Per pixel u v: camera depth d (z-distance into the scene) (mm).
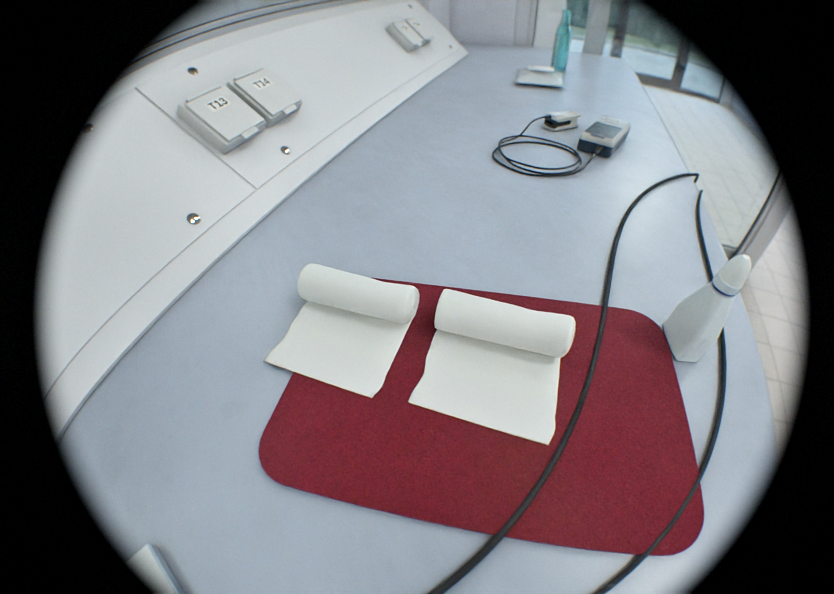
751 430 210
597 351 258
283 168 451
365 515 195
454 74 866
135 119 339
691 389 237
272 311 308
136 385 259
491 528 184
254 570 174
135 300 297
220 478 210
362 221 399
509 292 312
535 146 526
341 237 379
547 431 220
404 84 726
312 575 173
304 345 275
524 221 386
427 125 601
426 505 194
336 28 643
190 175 366
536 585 166
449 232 377
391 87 687
